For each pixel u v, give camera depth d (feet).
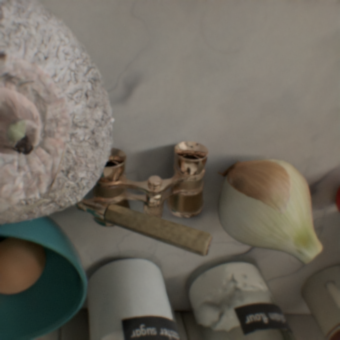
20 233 0.784
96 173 0.621
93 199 0.929
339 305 1.377
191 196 0.992
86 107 0.563
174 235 0.831
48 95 0.515
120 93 0.858
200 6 0.771
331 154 1.147
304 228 0.949
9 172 0.514
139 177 1.035
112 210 0.876
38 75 0.500
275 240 0.942
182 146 0.981
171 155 1.010
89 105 0.569
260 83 0.925
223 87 0.909
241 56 0.866
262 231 0.924
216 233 1.274
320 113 1.031
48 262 1.098
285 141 1.070
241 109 0.963
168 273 1.364
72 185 0.582
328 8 0.837
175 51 0.822
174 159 0.959
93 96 0.577
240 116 0.977
